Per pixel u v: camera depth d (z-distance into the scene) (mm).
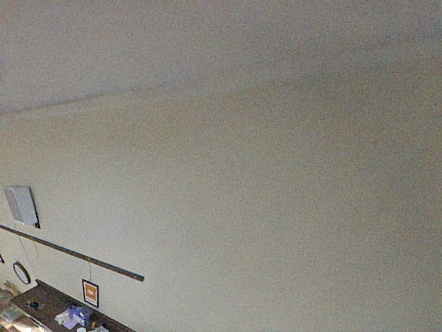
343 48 271
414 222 336
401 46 253
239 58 303
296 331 580
